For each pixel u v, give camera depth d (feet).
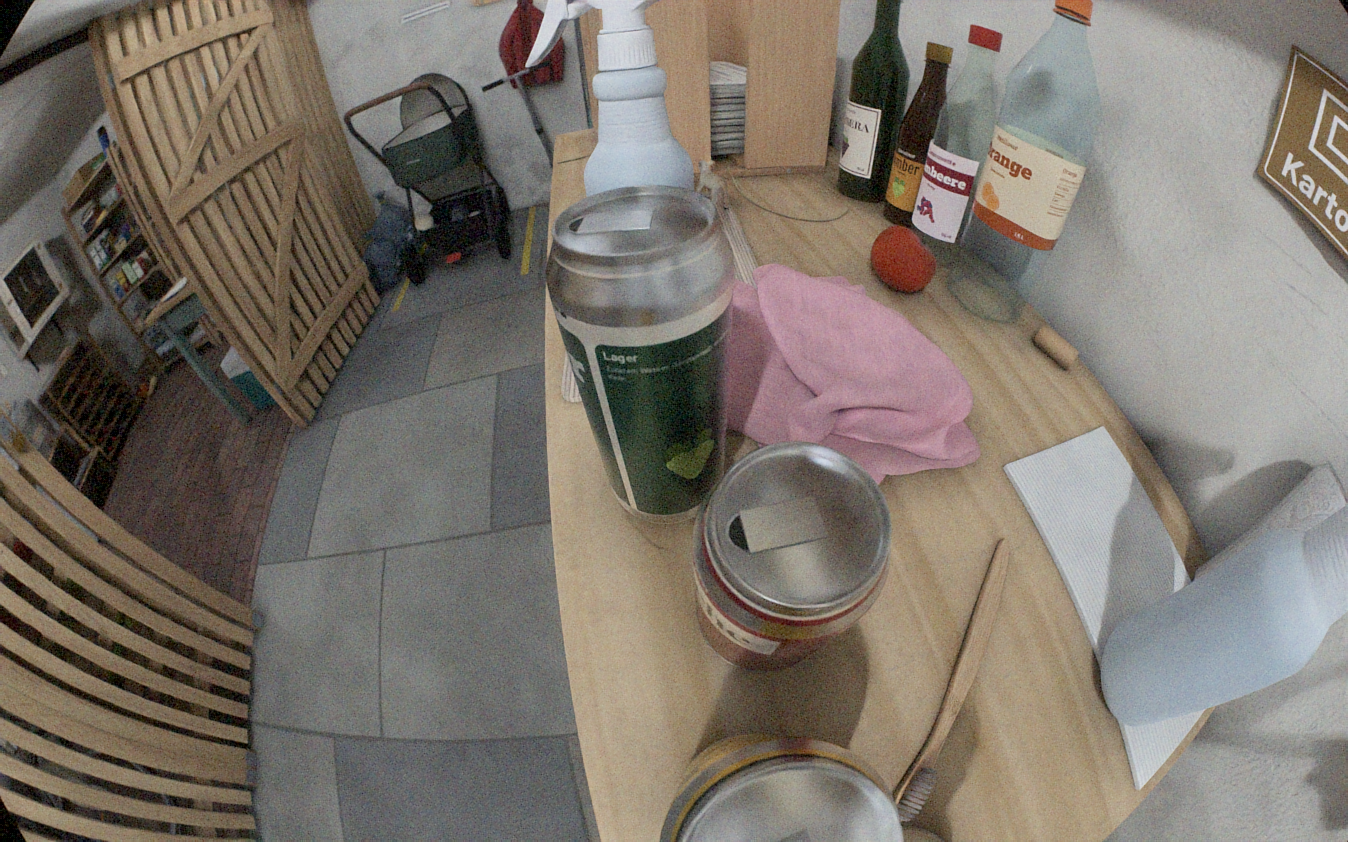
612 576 0.756
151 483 4.238
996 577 0.679
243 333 3.479
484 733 2.773
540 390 5.025
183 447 4.758
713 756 0.353
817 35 1.339
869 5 1.400
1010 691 0.561
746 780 0.268
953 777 0.488
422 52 5.237
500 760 2.643
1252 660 0.184
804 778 0.271
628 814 0.502
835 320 1.066
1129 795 0.347
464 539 3.868
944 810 0.454
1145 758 0.375
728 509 0.426
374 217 7.182
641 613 0.713
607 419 0.563
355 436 4.717
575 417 0.984
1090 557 0.674
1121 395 0.957
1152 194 0.643
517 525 3.968
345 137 5.723
